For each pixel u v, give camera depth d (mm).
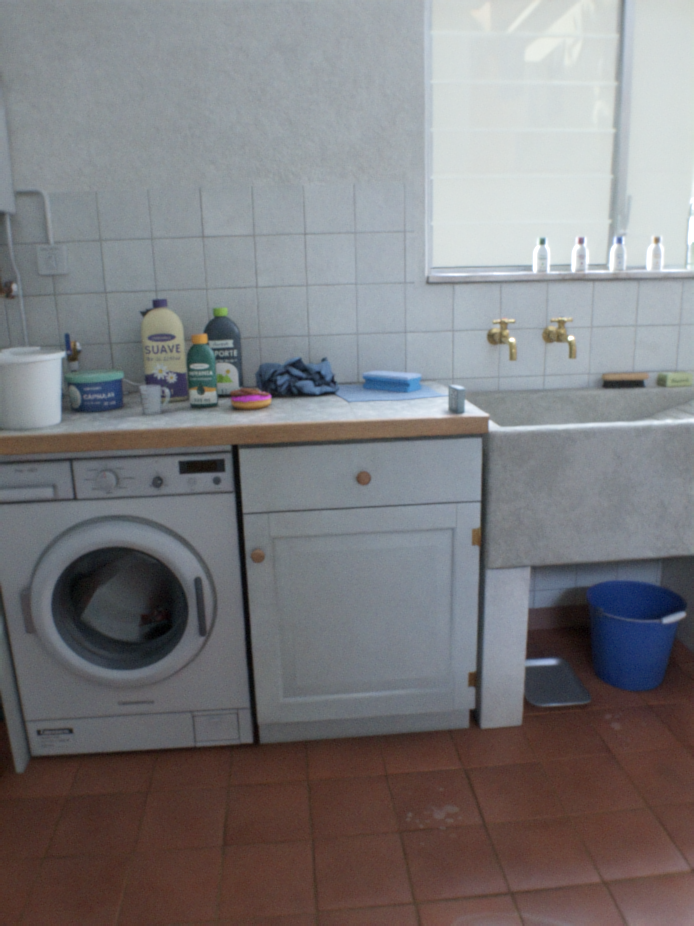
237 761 1867
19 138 1988
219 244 2100
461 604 1811
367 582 1776
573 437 1719
